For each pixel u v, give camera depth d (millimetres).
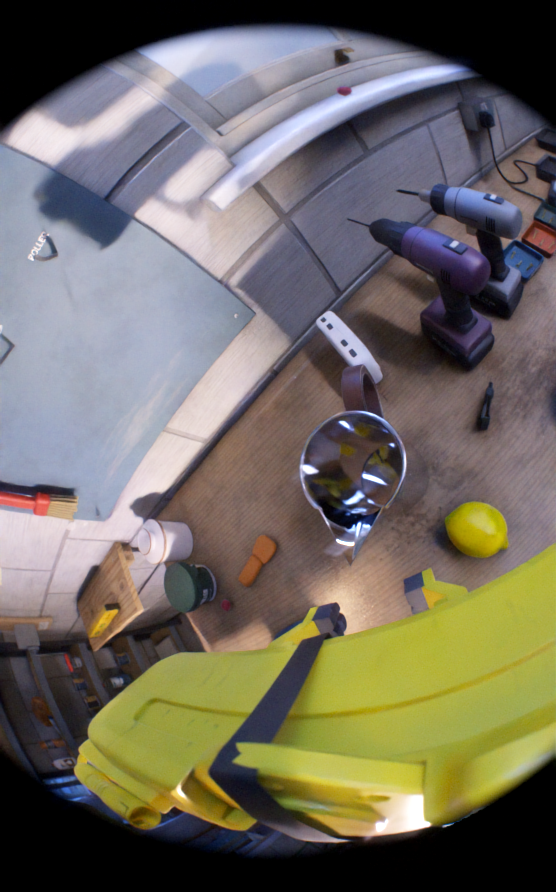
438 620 61
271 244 384
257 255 388
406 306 474
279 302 481
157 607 1426
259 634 490
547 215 282
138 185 217
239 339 497
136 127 147
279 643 103
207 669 85
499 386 357
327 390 533
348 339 414
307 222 377
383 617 380
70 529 575
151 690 74
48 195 150
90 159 152
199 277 355
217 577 579
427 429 416
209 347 457
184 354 439
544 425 303
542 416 307
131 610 619
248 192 297
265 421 599
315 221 382
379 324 500
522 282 340
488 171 377
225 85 173
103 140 140
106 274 275
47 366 305
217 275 382
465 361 368
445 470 387
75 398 370
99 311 305
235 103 211
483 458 355
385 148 292
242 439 624
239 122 237
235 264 385
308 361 573
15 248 169
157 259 301
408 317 468
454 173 370
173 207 267
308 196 341
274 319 505
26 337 257
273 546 508
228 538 586
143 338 376
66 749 531
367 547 427
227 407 609
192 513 663
